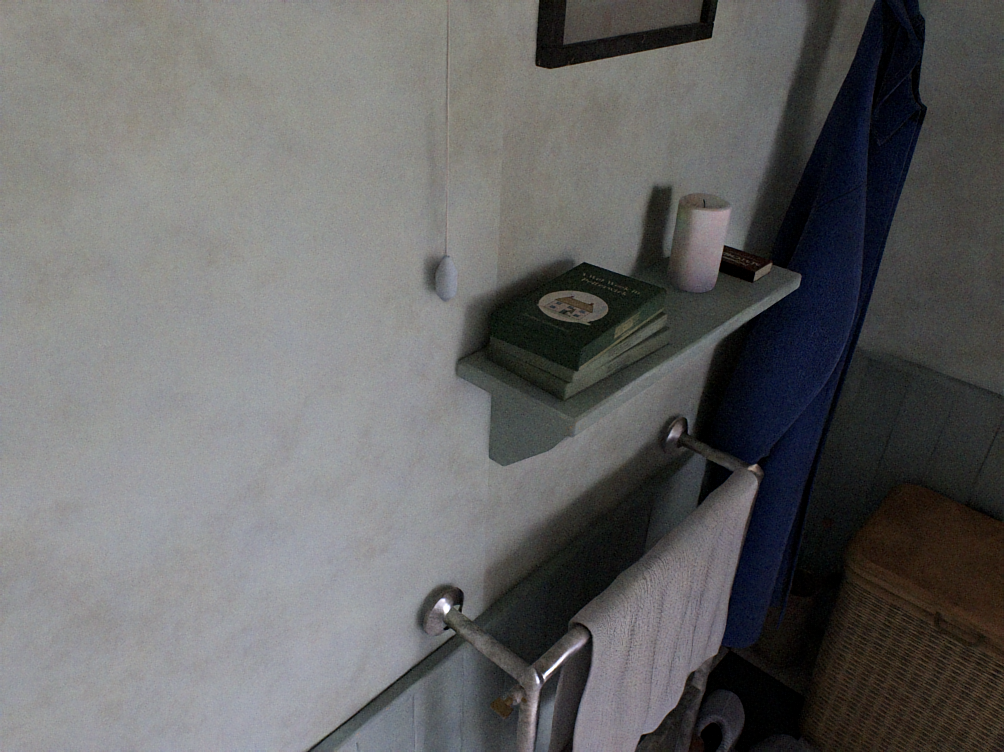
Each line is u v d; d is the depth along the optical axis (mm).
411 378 828
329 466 787
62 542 603
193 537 695
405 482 888
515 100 782
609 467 1267
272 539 768
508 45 746
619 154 951
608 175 951
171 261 580
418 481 906
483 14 709
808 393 1327
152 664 716
